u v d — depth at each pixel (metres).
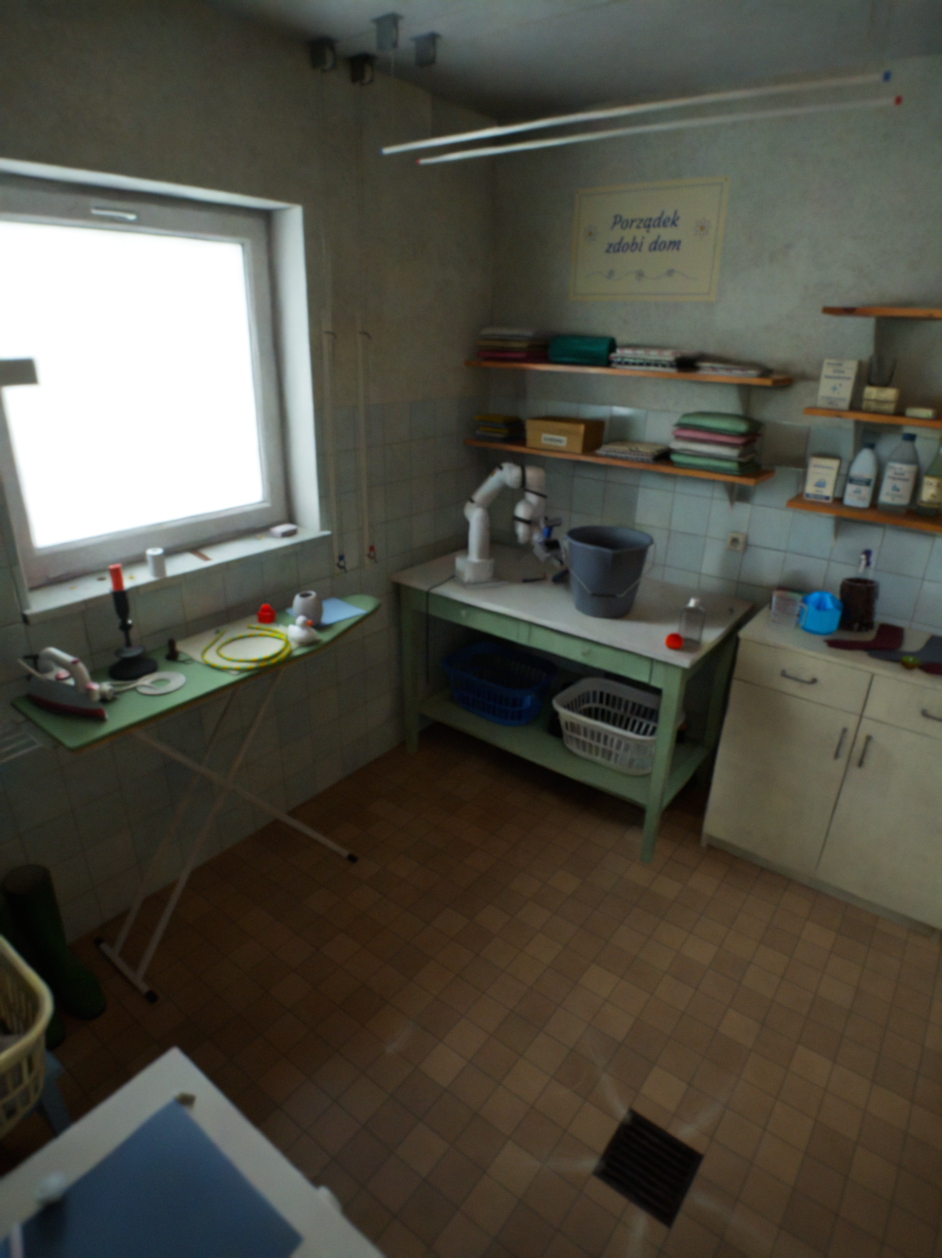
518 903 2.351
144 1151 0.811
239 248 2.167
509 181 2.735
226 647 2.068
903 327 2.100
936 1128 1.644
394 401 2.653
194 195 1.925
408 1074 1.780
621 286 2.598
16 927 1.969
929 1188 1.514
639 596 2.673
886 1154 1.590
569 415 2.902
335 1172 1.551
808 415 2.348
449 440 2.974
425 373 2.748
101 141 1.617
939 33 1.699
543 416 2.978
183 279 2.084
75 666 1.643
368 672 2.947
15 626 1.768
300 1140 1.615
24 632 1.790
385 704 3.096
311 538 2.458
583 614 2.486
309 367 2.300
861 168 2.032
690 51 1.945
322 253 2.216
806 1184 1.533
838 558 2.430
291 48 1.931
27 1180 0.778
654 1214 1.481
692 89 2.239
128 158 1.678
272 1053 1.821
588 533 2.558
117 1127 0.844
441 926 2.250
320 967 2.087
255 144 1.932
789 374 2.344
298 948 2.150
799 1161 1.581
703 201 2.332
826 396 2.187
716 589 2.744
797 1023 1.930
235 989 2.002
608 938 2.216
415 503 2.906
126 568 2.104
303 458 2.457
